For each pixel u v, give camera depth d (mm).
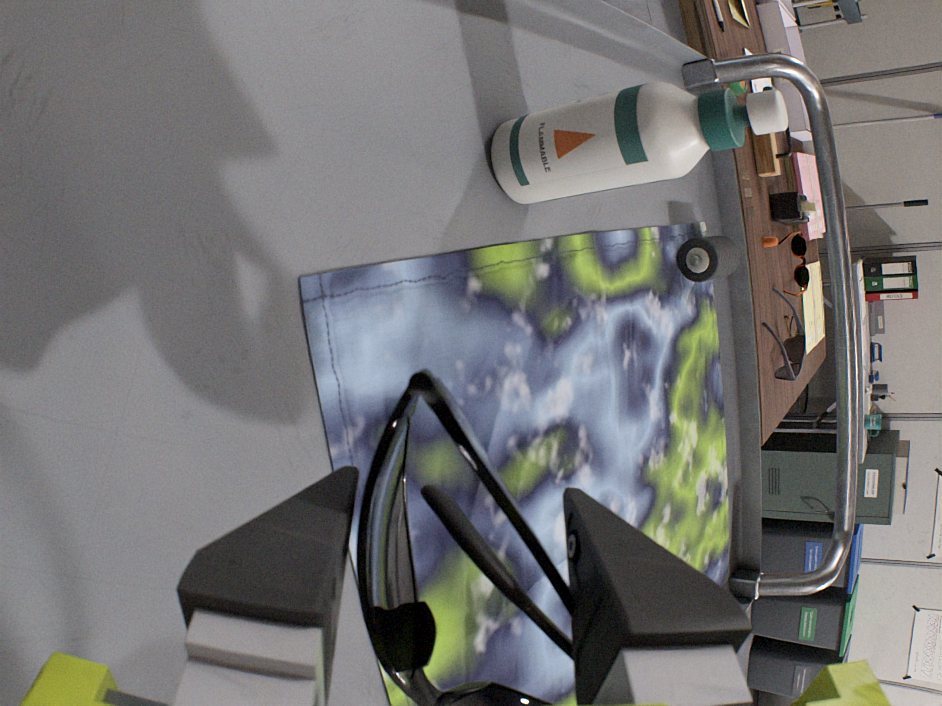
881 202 3116
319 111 218
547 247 324
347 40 227
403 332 247
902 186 3009
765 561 3618
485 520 281
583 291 349
